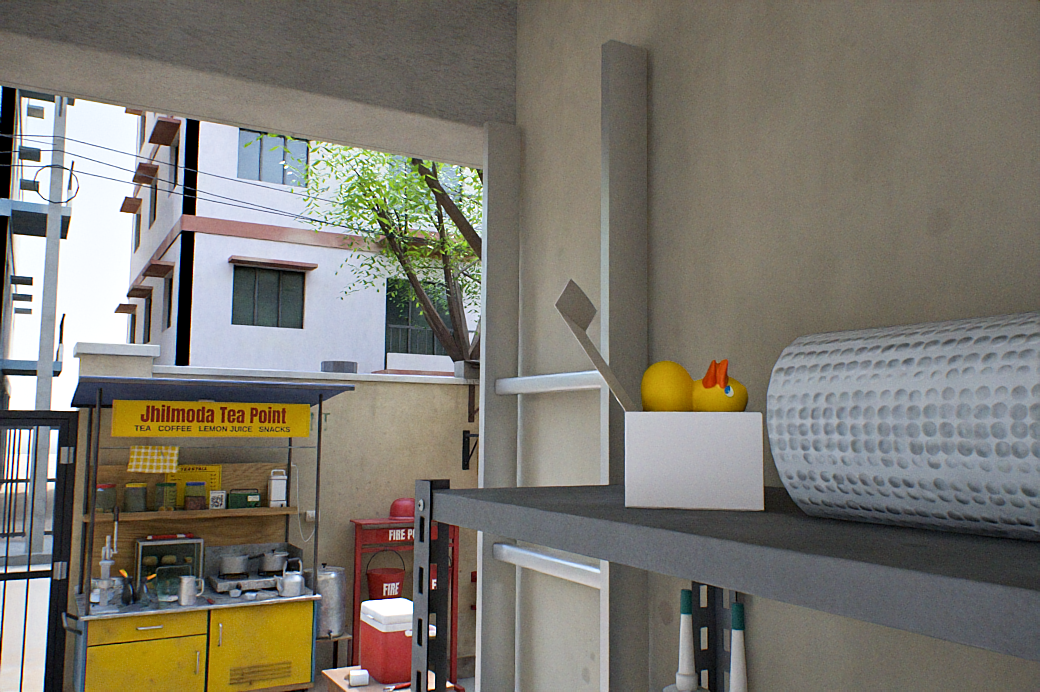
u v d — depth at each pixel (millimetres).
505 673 1480
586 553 619
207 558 5520
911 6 890
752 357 1059
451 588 6348
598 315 1354
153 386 4772
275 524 5795
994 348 508
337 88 1461
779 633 998
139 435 4793
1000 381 492
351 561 6169
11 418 5170
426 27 1552
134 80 1387
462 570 6584
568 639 1379
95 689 4599
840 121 962
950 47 849
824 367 623
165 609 4773
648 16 1283
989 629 360
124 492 5364
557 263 1470
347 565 6153
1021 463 478
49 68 1344
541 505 713
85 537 5233
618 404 1184
